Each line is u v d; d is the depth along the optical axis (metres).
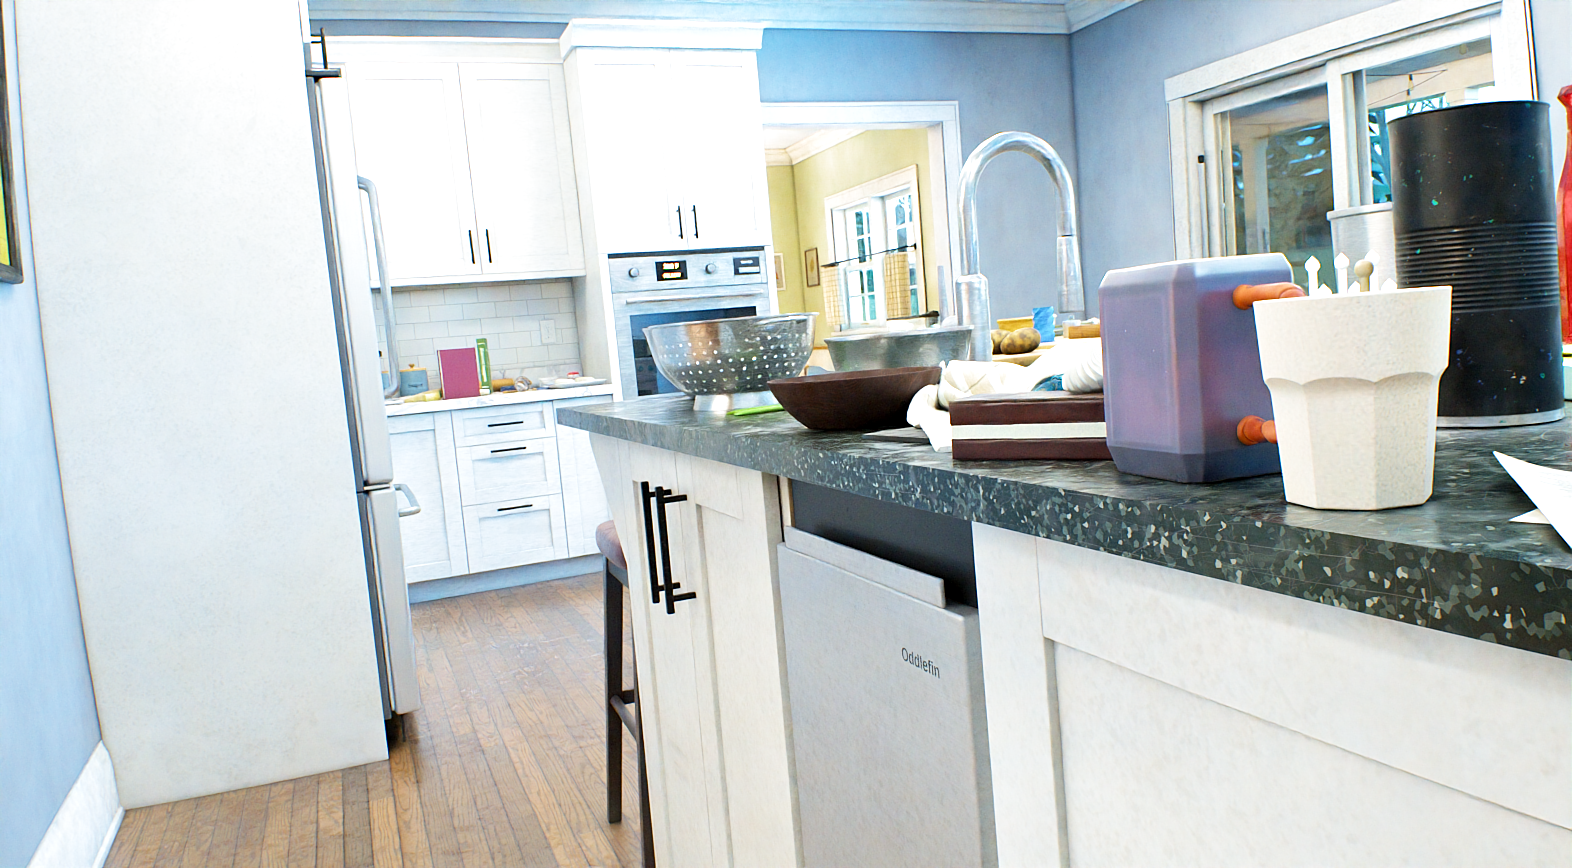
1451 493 0.491
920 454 0.808
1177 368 0.566
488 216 4.996
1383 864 0.480
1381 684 0.464
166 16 2.614
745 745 1.324
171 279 2.655
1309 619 0.497
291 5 2.720
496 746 2.925
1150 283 0.579
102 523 2.626
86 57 2.552
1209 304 0.560
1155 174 5.990
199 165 2.664
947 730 0.826
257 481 2.752
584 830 2.366
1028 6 6.284
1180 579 0.572
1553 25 3.891
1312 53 4.929
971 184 1.576
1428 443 0.469
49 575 2.382
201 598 2.718
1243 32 5.316
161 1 2.607
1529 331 0.675
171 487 2.680
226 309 2.705
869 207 9.126
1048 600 0.684
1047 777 0.709
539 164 5.076
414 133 4.868
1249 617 0.531
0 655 1.957
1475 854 0.435
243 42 2.684
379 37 4.730
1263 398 0.574
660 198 5.001
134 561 2.657
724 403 1.543
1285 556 0.460
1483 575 0.377
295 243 2.755
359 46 4.727
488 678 3.553
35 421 2.418
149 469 2.659
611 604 2.320
